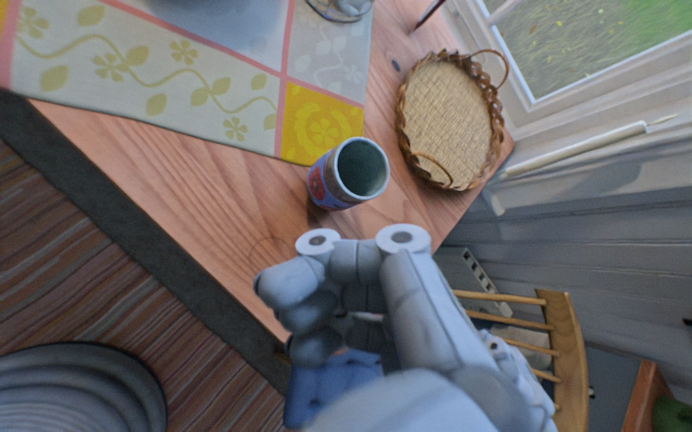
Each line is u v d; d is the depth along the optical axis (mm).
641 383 677
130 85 322
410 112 501
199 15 361
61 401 639
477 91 598
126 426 726
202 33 361
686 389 704
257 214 375
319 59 434
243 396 1022
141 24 332
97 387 709
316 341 154
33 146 829
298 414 628
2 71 273
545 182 570
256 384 1045
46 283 814
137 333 899
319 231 147
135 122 322
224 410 992
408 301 95
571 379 567
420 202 503
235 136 369
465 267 888
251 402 1033
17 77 278
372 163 344
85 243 860
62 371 692
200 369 969
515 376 253
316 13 438
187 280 977
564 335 573
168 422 917
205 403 968
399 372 140
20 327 784
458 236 924
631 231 533
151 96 330
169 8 346
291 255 391
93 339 851
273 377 1079
